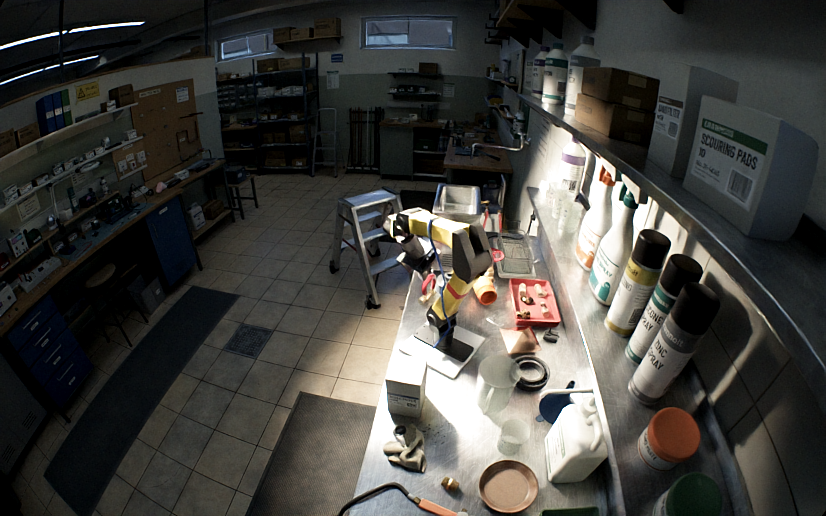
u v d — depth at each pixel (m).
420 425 0.824
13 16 0.650
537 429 0.802
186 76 2.857
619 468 0.328
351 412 1.738
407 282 2.862
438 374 0.984
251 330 2.249
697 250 0.480
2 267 0.926
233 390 1.768
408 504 0.623
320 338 2.245
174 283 2.644
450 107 4.983
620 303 0.534
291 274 2.894
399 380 0.776
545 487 0.646
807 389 0.180
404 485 0.667
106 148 1.885
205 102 3.293
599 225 0.687
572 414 0.652
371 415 1.730
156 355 1.880
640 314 0.521
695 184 0.306
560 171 1.087
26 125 1.104
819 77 0.164
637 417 0.395
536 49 1.949
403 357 0.843
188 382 1.749
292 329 2.299
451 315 1.023
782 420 0.206
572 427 0.625
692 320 0.332
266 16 4.441
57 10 1.119
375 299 2.480
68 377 1.243
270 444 1.492
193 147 3.216
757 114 0.193
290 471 1.370
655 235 0.480
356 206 2.364
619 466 0.331
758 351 0.290
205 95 3.262
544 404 0.852
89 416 1.266
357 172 5.417
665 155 0.387
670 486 0.284
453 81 4.774
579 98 0.712
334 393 1.850
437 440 0.784
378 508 0.610
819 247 0.194
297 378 1.921
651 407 0.406
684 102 0.324
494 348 1.080
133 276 2.461
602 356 0.511
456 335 1.114
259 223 3.757
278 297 2.604
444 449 0.760
